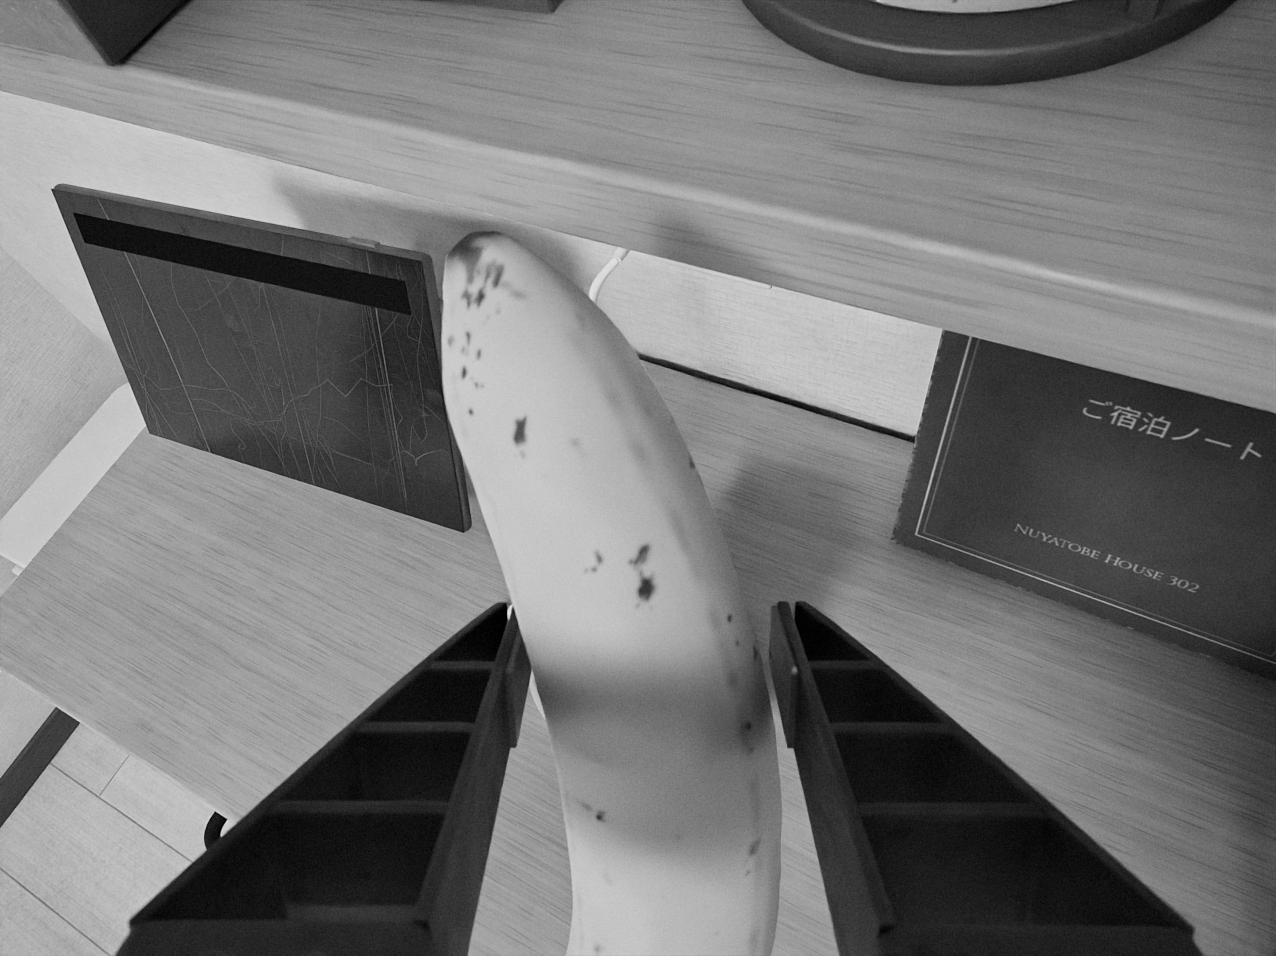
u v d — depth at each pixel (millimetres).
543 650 120
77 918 1273
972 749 104
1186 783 397
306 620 523
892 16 160
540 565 116
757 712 125
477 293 116
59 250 1009
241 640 524
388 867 97
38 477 1190
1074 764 409
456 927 91
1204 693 415
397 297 414
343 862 97
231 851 91
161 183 731
